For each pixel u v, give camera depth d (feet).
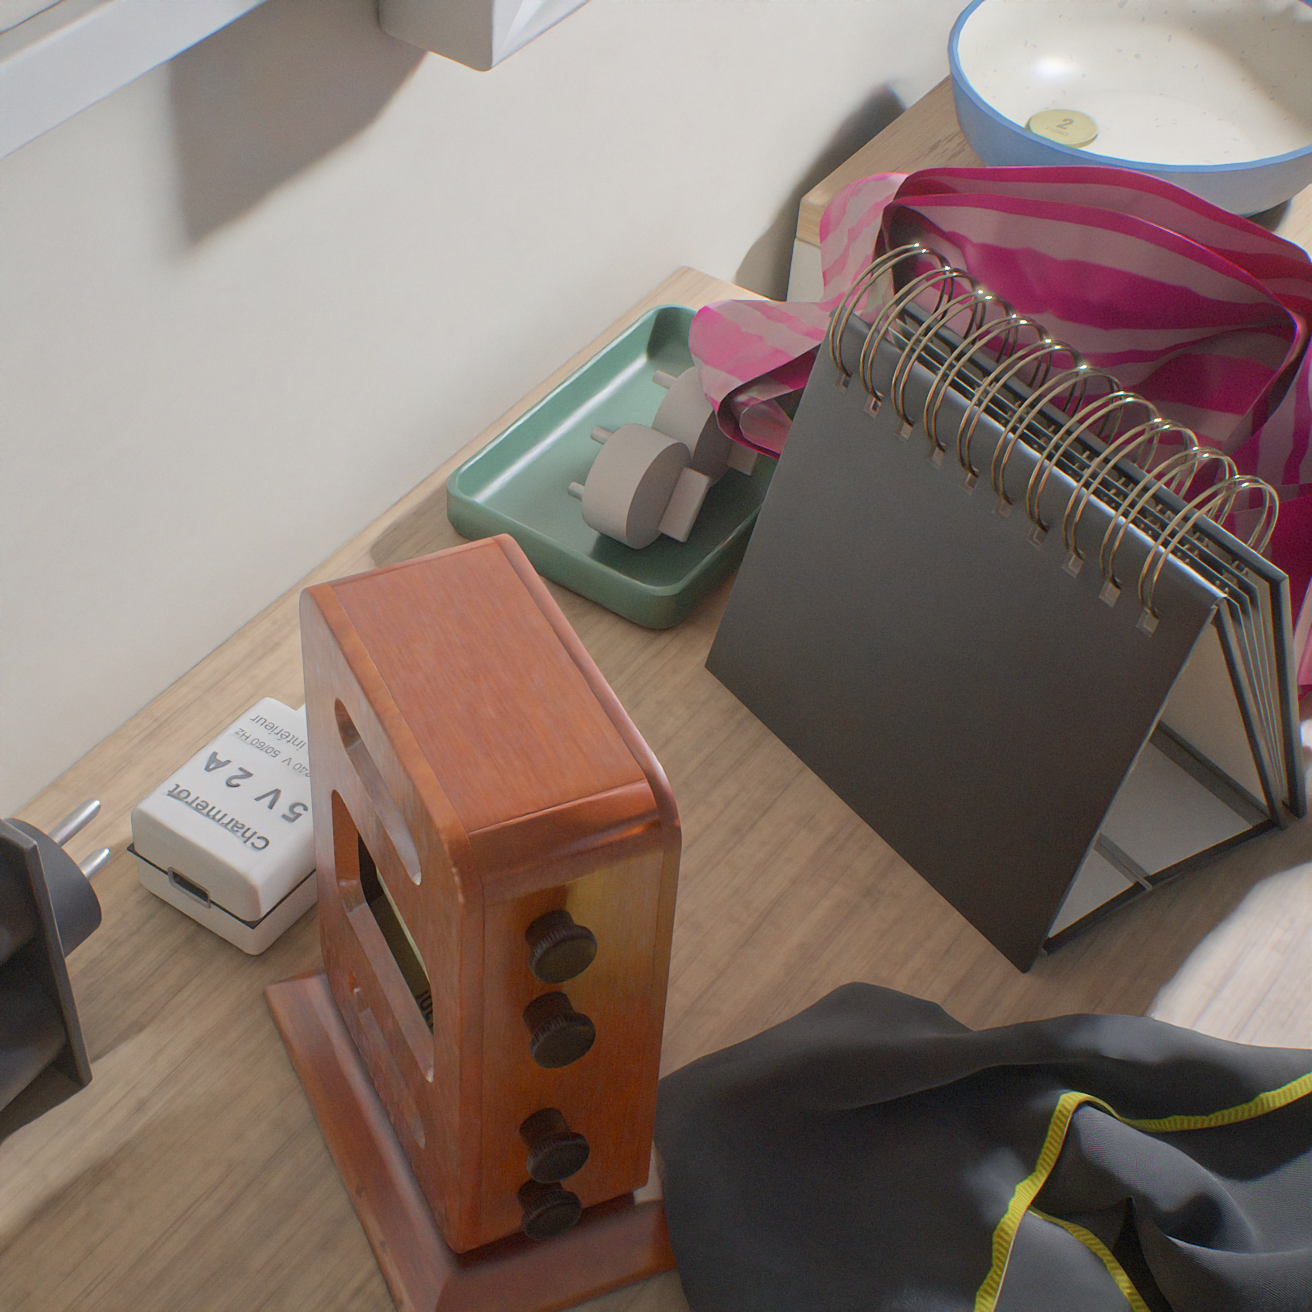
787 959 2.016
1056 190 2.034
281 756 2.045
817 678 2.148
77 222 1.862
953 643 2.002
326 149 2.093
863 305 2.228
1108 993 1.991
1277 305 1.992
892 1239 1.775
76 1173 1.860
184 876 1.998
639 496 2.317
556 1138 1.609
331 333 2.229
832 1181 1.814
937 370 2.090
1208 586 1.787
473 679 1.543
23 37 1.698
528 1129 1.629
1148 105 2.979
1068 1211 1.783
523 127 2.352
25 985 1.831
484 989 1.511
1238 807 2.127
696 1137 1.803
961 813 2.029
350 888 1.786
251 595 2.317
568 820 1.461
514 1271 1.755
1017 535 1.923
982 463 1.941
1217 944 2.030
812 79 2.850
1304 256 1.988
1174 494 1.890
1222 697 1.949
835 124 2.963
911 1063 1.805
